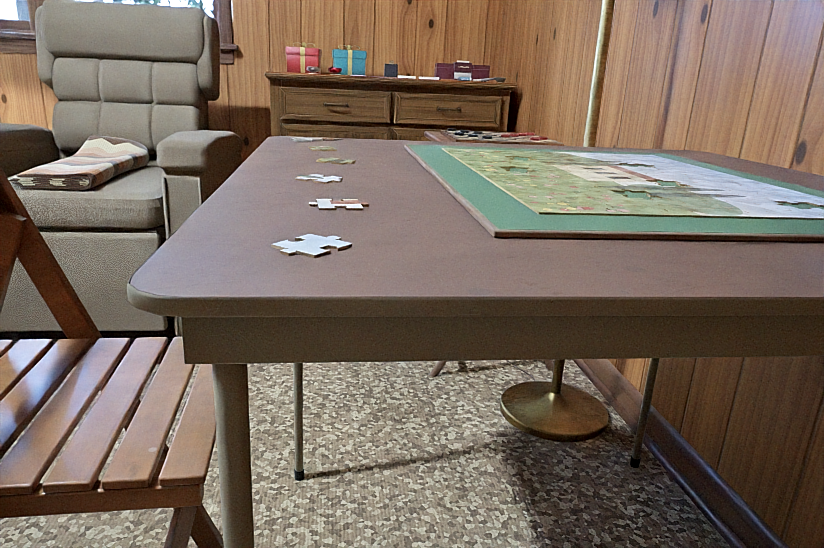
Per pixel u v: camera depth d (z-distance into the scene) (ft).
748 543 3.716
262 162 2.576
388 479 4.295
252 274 1.160
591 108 4.454
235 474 1.300
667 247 1.508
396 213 1.738
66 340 2.851
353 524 3.849
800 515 3.359
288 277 1.153
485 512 4.014
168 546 2.927
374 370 5.875
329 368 5.871
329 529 3.797
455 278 1.194
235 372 1.227
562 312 1.126
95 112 7.031
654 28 4.896
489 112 8.173
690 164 3.063
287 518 3.873
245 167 2.423
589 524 3.950
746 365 3.799
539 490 4.257
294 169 2.433
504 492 4.219
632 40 5.252
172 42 7.033
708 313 1.165
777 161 3.544
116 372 2.580
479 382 5.741
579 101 6.364
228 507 1.327
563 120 6.798
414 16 9.098
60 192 5.406
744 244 1.576
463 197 1.916
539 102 7.580
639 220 1.703
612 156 3.189
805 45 3.339
